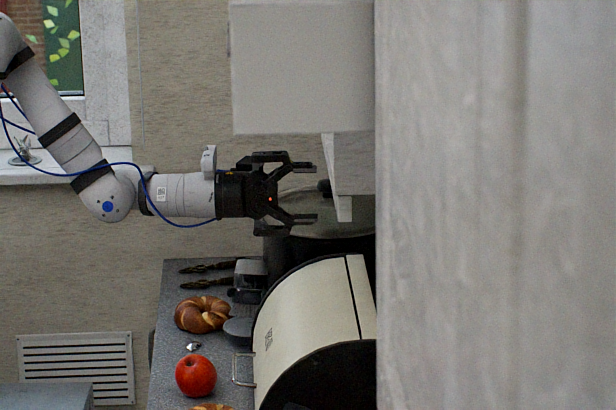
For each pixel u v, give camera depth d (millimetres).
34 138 3142
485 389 751
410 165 1071
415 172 1041
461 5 790
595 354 513
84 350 3136
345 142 1967
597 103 499
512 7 652
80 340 3131
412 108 1046
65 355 3140
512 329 694
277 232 2551
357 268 2555
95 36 3099
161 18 2949
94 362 3147
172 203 2514
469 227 787
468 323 802
